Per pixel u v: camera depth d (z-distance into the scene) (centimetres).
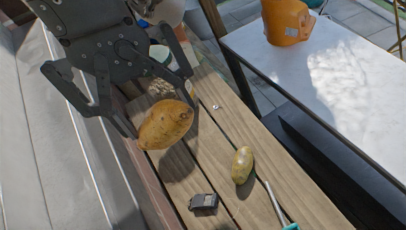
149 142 30.7
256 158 59.9
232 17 195.2
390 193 99.7
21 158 31.9
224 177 58.2
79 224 29.9
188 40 120.0
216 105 67.0
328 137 110.8
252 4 202.1
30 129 36.8
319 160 116.7
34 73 42.7
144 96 70.2
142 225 31.1
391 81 77.5
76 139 35.4
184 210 55.2
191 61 111.9
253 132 63.0
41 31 48.6
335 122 71.4
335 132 71.7
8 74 40.1
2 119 32.6
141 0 32.2
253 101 123.8
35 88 40.9
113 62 24.5
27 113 38.4
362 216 107.5
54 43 48.7
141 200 34.2
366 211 108.2
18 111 37.0
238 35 89.9
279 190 56.4
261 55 84.4
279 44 85.5
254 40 88.1
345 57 82.6
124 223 31.3
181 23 126.4
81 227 29.7
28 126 37.3
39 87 40.9
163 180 58.5
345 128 70.4
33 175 32.2
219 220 54.1
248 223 53.6
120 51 23.8
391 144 68.0
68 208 30.8
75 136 35.7
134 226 31.1
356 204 109.5
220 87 70.1
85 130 38.0
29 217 27.6
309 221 53.5
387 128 70.1
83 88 42.1
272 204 55.2
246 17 194.4
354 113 72.5
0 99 34.6
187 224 53.9
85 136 37.5
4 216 24.7
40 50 45.6
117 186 33.5
